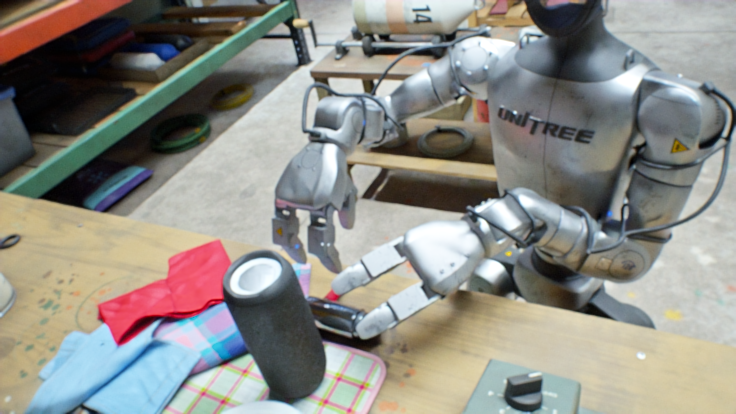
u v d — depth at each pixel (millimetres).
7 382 711
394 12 1821
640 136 648
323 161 613
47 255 926
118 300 779
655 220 627
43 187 2204
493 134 760
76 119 2451
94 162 2980
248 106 3418
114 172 2857
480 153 2104
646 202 622
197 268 822
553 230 647
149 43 3011
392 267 604
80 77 3030
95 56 2947
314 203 596
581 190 691
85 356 694
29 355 743
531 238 696
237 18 4788
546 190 730
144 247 895
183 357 658
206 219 2502
